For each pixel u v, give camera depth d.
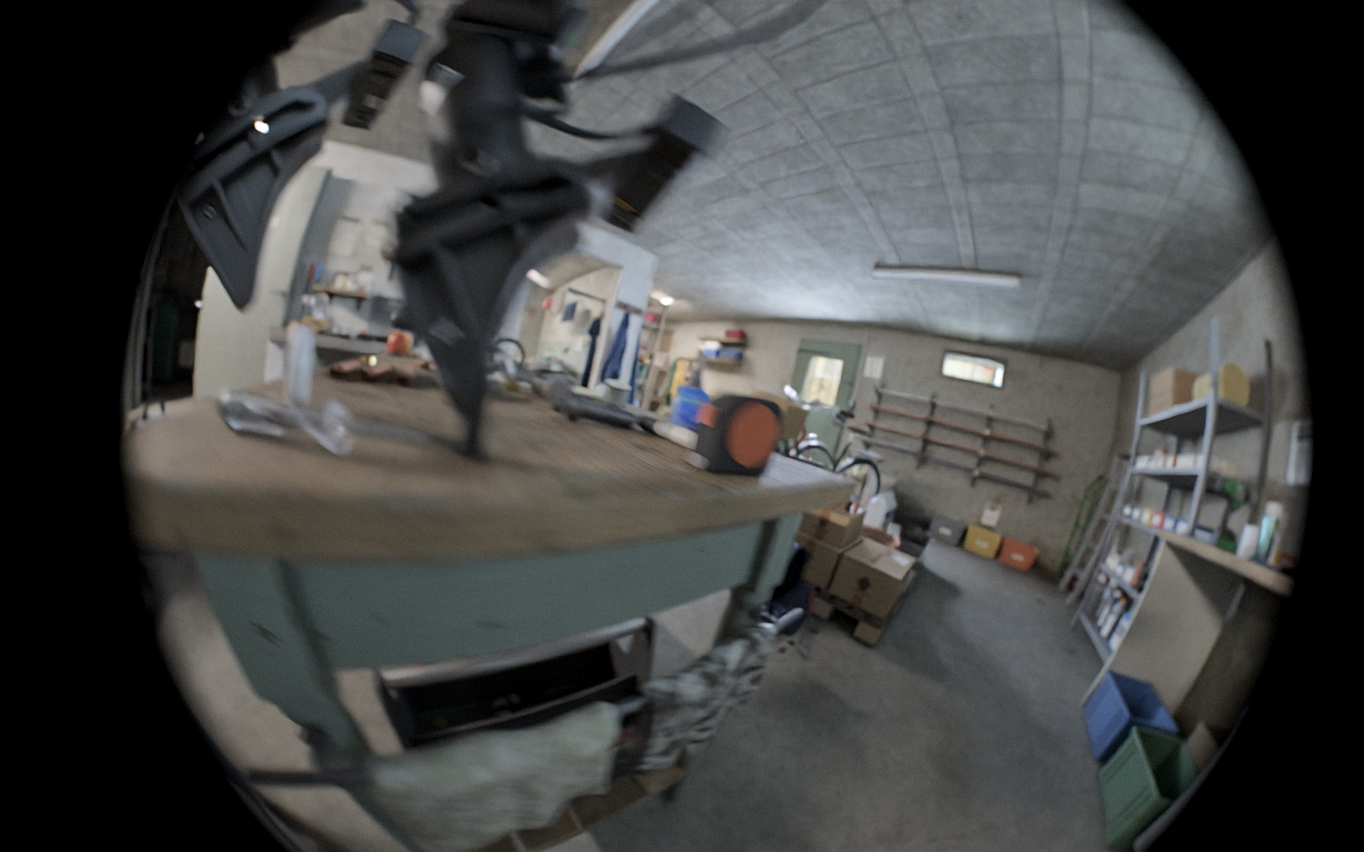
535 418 0.306
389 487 0.090
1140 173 0.405
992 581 2.038
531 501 0.128
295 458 0.072
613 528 0.159
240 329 0.789
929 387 3.530
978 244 1.561
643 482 0.193
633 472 0.209
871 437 4.004
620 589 0.249
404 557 0.090
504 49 0.085
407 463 0.115
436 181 0.099
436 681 0.270
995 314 2.325
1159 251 0.619
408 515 0.090
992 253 1.572
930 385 3.522
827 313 4.009
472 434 0.146
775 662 1.038
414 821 0.074
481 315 0.129
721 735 0.691
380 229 1.505
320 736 0.064
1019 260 1.483
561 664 0.579
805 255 2.624
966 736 0.657
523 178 0.107
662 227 2.665
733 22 0.660
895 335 3.754
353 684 0.392
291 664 0.063
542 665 0.544
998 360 2.982
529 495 0.130
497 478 0.136
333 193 1.098
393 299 1.761
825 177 1.535
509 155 0.108
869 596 1.230
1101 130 0.400
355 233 1.364
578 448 0.234
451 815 0.094
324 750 0.065
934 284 2.322
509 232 0.124
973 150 0.911
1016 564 2.427
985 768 0.510
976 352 3.132
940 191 1.283
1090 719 0.519
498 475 0.139
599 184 0.144
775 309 4.452
